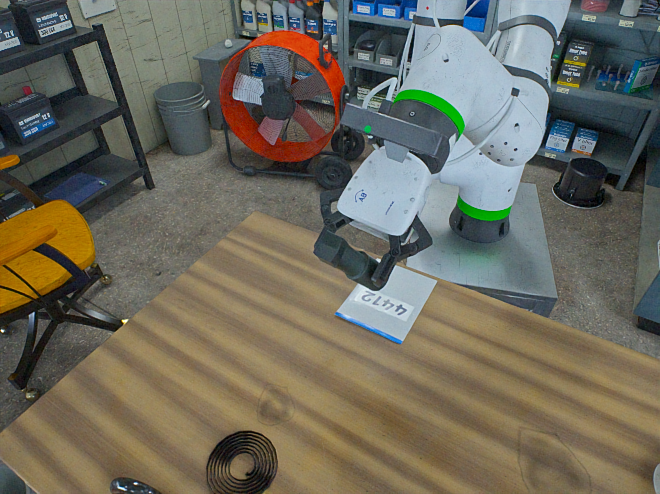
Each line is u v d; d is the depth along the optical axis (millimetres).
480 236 1115
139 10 2474
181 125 2671
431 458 560
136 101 2662
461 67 567
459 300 757
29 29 1817
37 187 2295
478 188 1043
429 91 562
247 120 2616
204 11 2875
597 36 2453
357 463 558
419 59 599
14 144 1941
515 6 740
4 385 1600
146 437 586
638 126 2599
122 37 2441
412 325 719
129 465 559
